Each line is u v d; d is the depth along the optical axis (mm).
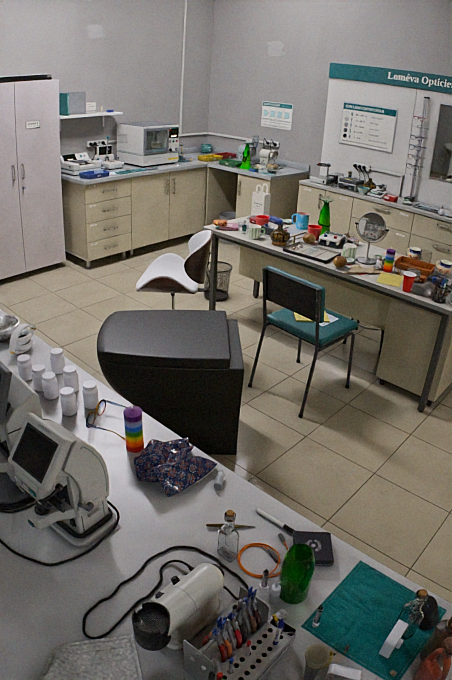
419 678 957
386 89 4718
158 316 2774
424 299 2967
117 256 5431
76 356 3594
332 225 5223
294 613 1155
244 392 3343
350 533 2334
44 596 1132
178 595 1038
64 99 4666
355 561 1305
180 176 5484
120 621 1094
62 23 4427
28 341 2177
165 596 1038
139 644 984
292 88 5438
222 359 2436
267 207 4251
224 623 938
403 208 4634
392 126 4806
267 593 1206
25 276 4830
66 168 4826
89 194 4701
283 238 3604
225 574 1252
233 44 5737
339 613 1155
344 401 3315
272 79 5563
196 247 3526
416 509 2481
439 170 4638
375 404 3302
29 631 1036
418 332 3180
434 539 2301
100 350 2438
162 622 1001
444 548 2249
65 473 1180
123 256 5367
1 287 4568
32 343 2155
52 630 1050
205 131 6412
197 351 2475
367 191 4929
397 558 2200
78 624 1076
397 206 4667
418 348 3213
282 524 1401
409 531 2348
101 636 1051
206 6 5630
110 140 5397
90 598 1147
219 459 2759
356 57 4826
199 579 1081
